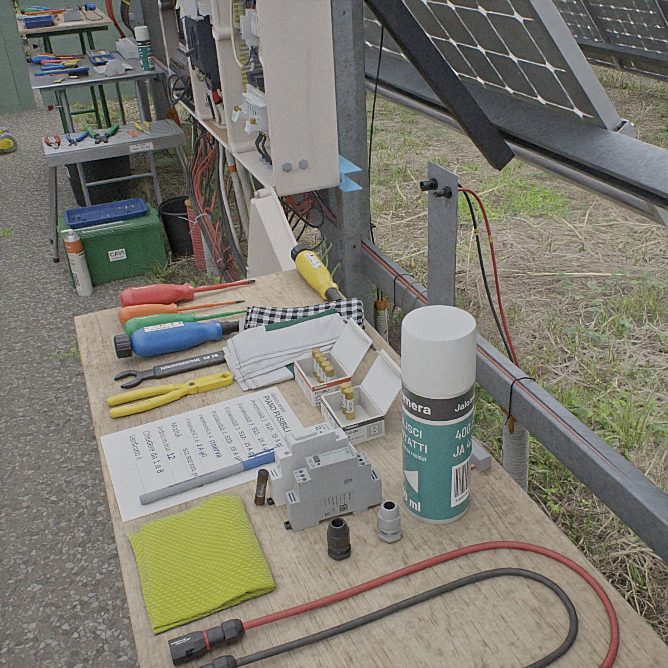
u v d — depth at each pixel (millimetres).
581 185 2235
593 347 2439
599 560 1681
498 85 2209
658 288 2851
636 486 992
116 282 3161
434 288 1391
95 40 6031
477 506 704
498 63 2064
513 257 3125
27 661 1565
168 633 599
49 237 3651
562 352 2495
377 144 4734
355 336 876
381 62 2733
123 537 694
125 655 1565
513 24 1781
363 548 666
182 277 3168
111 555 1812
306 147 1445
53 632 1625
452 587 618
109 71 3497
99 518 1926
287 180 1461
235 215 3711
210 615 612
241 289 1132
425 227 3404
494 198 3753
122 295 1062
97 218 3126
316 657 572
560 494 1876
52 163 3166
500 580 627
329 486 676
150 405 866
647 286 2834
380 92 3449
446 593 618
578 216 3445
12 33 5845
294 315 1007
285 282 1145
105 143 3225
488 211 3529
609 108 1724
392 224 3459
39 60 3904
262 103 1510
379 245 3297
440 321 617
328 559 657
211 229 2318
